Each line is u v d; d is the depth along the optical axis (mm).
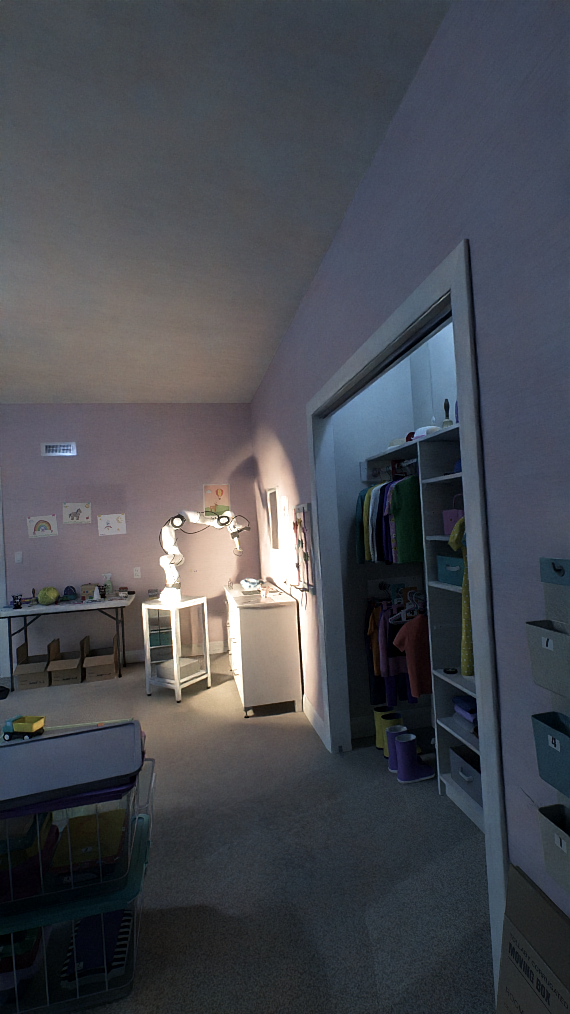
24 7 1225
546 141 978
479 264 1214
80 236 2180
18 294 2667
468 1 1201
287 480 3627
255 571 5299
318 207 2074
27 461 4834
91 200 1948
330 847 1999
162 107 1538
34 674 4317
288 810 2272
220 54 1376
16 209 1976
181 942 1582
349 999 1362
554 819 1014
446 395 2731
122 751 1572
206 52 1368
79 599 4724
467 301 1247
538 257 1017
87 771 1453
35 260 2349
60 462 4900
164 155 1736
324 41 1356
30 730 3176
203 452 5212
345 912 1664
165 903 1750
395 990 1380
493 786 1246
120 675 4499
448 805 2239
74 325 3104
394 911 1656
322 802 2321
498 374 1164
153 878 1879
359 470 3046
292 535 3557
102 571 4958
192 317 3086
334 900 1719
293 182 1912
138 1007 1374
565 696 915
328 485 2838
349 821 2163
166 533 3986
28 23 1263
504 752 1220
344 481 3023
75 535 4912
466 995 1354
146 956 1537
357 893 1745
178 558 4016
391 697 2805
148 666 3944
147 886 1839
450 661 2354
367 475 3037
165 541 3983
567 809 1008
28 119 1554
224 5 1247
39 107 1513
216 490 5229
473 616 1305
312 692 3206
